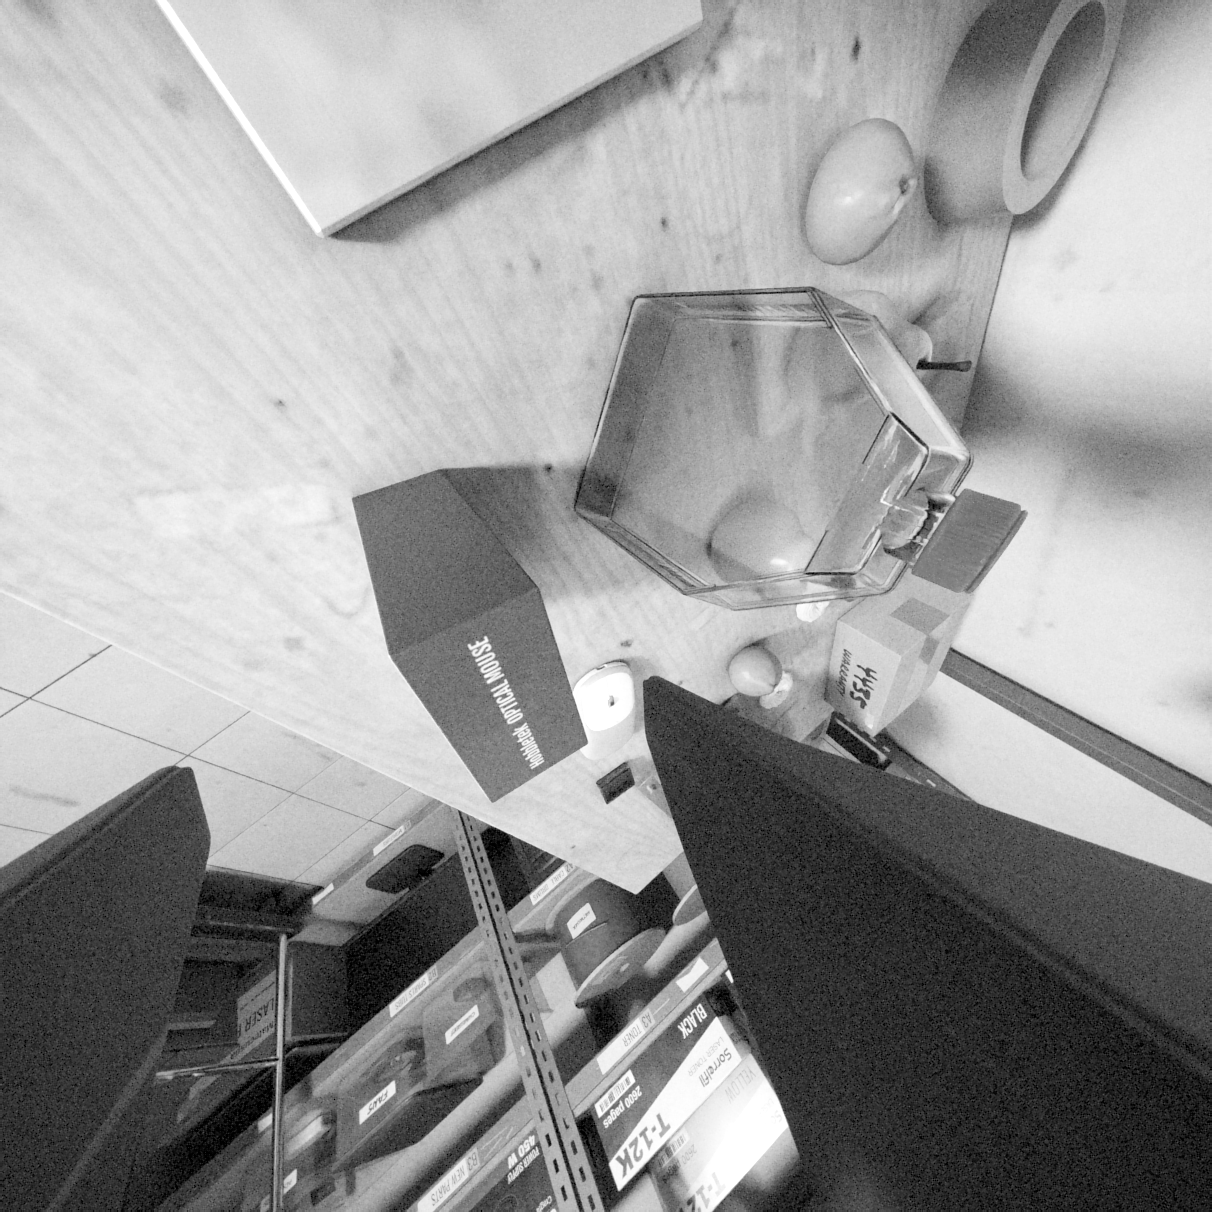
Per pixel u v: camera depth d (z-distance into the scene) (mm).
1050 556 524
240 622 207
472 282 189
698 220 227
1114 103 300
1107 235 338
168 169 135
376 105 143
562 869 1210
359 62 137
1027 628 610
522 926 1166
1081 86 270
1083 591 518
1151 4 269
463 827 1406
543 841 461
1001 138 253
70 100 121
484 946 1170
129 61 123
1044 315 396
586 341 228
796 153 237
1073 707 629
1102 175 323
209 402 165
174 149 134
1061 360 405
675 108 197
